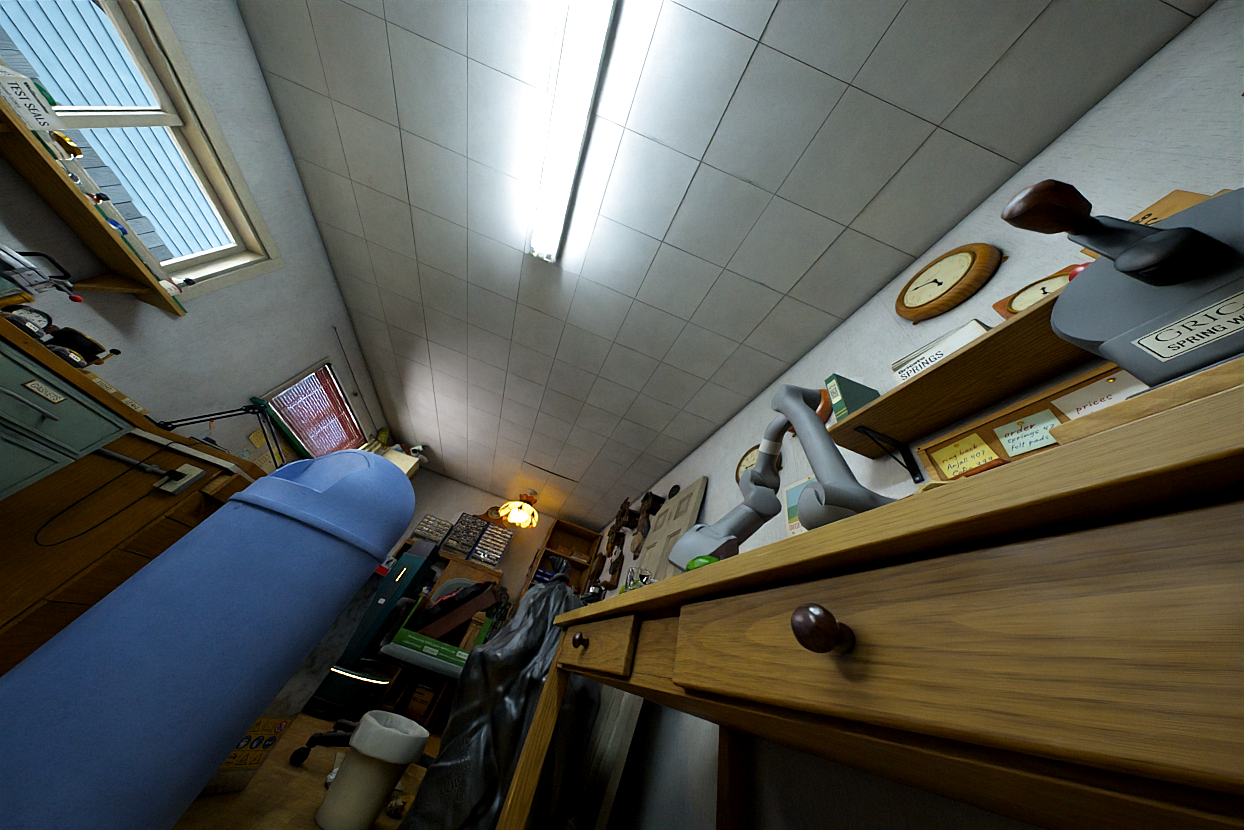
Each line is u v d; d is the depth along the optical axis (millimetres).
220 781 1002
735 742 920
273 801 1052
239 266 1593
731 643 321
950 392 778
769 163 1141
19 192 985
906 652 191
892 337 1163
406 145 1406
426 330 2237
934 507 196
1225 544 120
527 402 2541
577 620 838
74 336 1023
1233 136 616
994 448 724
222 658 698
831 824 689
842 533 244
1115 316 173
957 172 1039
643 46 1016
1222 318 141
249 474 1421
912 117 980
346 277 2068
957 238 1102
